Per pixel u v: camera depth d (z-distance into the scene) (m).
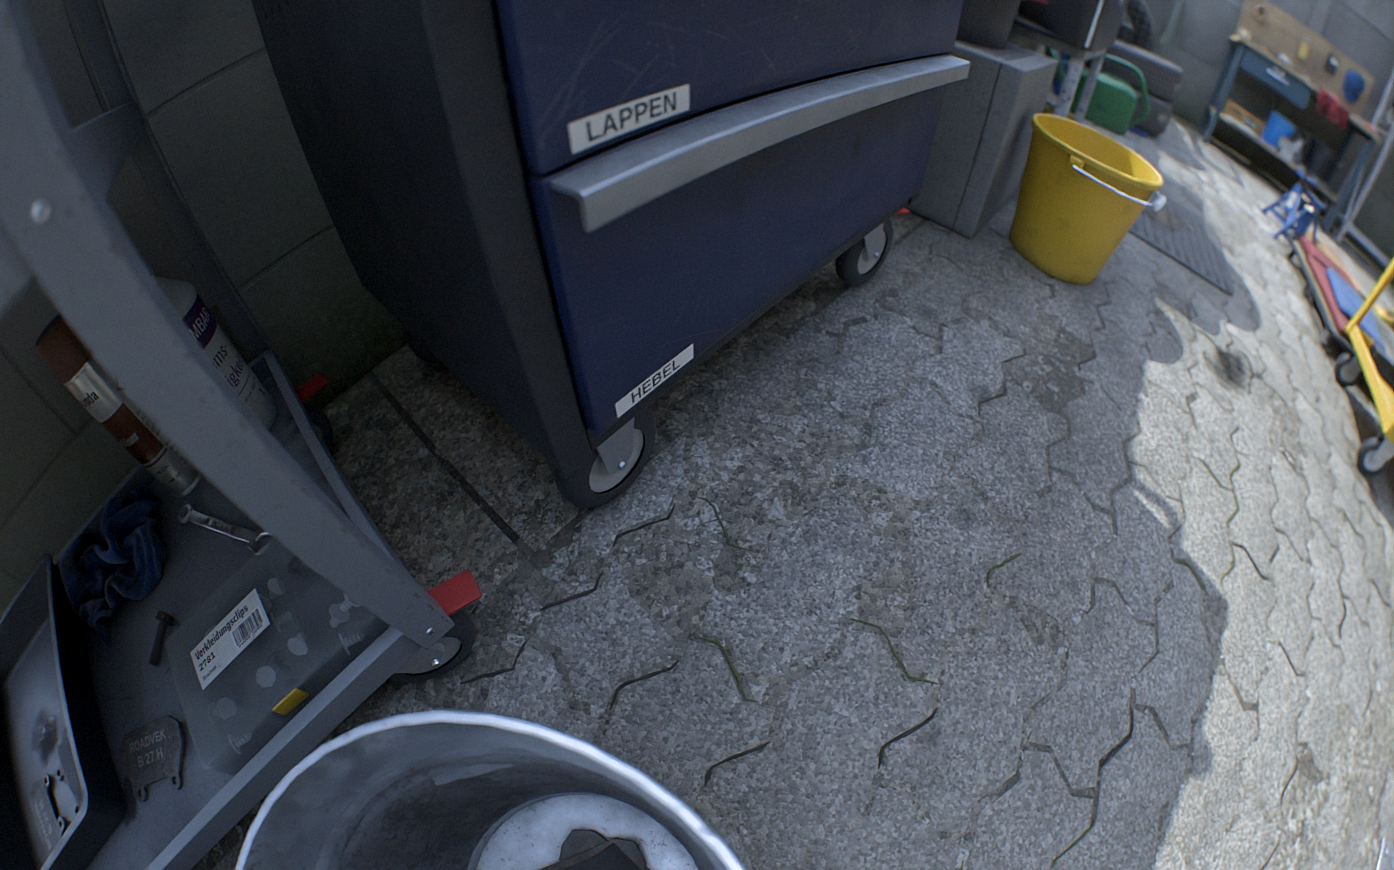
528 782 0.329
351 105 0.248
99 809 0.187
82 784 0.181
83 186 0.072
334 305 0.602
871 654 0.476
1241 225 1.268
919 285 0.813
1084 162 0.648
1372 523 0.508
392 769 0.230
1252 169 2.089
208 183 0.374
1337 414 0.684
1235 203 1.433
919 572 0.525
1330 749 0.314
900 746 0.423
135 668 0.302
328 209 0.475
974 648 0.473
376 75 0.202
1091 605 0.491
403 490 0.586
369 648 0.315
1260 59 1.410
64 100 0.175
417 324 0.463
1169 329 0.795
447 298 0.340
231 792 0.238
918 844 0.368
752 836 0.382
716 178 0.323
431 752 0.234
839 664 0.472
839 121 0.391
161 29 0.224
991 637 0.478
